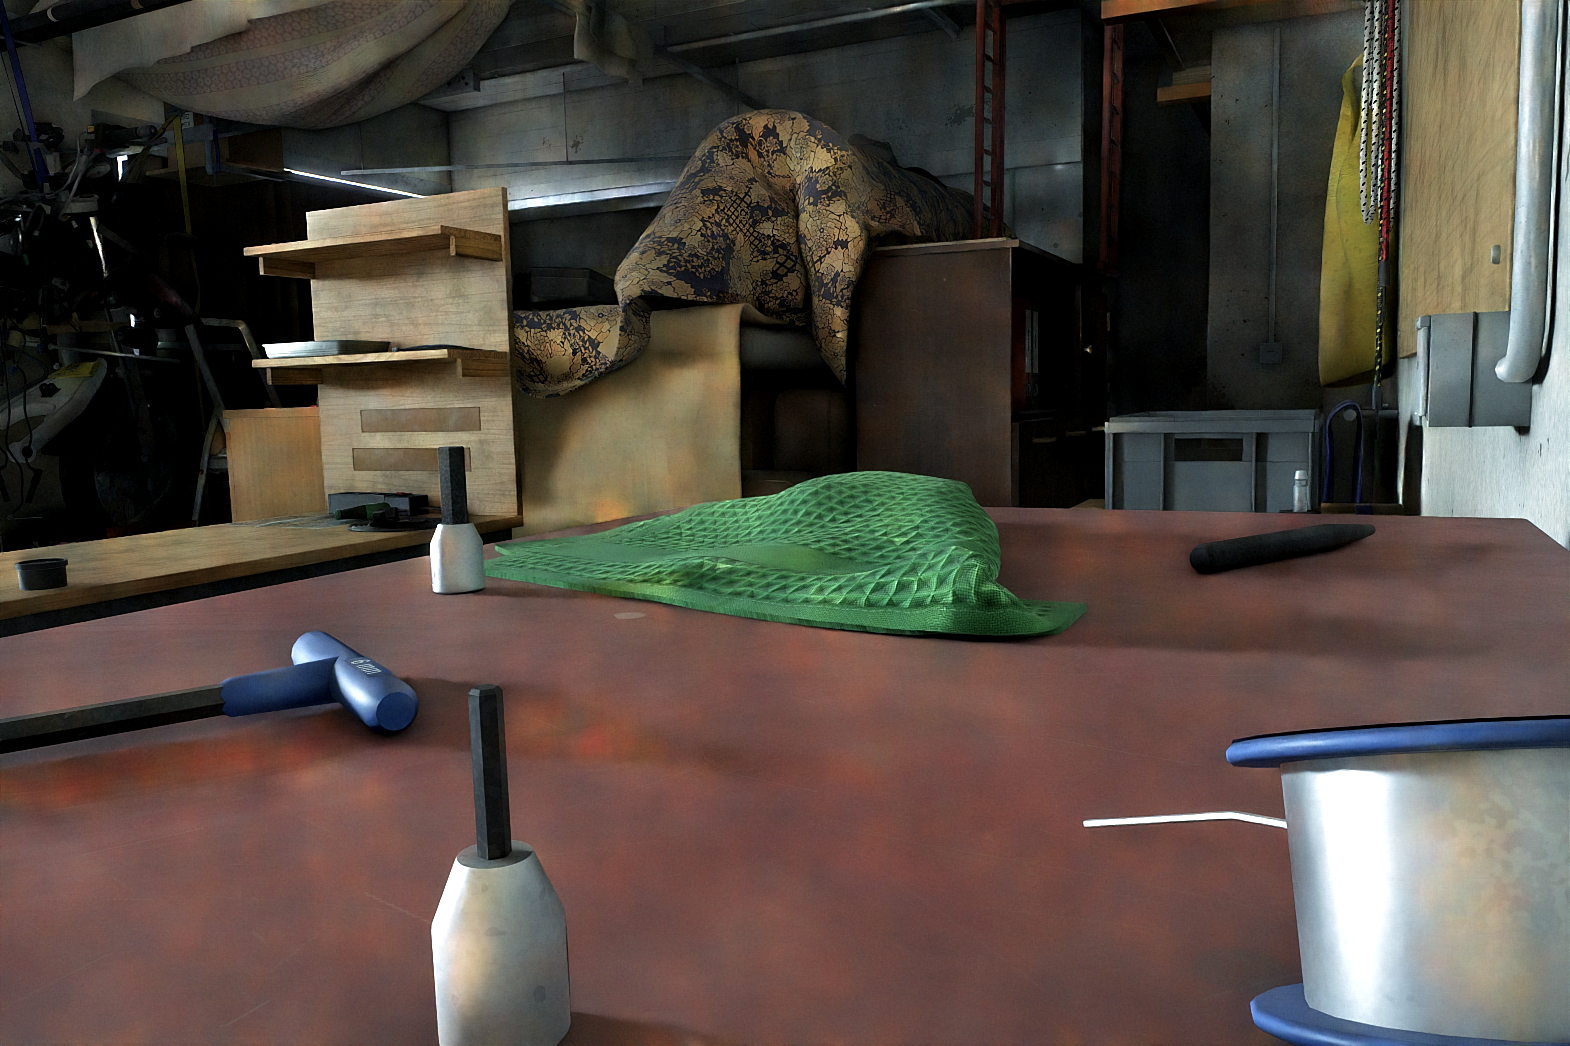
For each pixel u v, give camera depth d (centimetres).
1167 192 647.1
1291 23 365.9
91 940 14.2
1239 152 377.0
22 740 21.7
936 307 288.1
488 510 229.0
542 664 28.7
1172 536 49.9
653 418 297.3
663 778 19.9
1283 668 26.4
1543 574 38.0
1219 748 20.8
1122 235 660.4
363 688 22.9
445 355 207.9
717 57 627.3
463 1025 11.3
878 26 580.7
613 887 15.5
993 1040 11.6
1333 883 10.1
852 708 24.0
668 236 287.6
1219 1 315.1
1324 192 367.6
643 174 674.0
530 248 719.1
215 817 18.5
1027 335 326.8
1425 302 132.9
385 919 14.7
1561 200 57.9
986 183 376.1
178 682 27.7
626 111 674.2
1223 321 385.3
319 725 23.7
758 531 46.6
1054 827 17.3
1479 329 66.2
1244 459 157.2
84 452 385.9
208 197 578.8
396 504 230.9
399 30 392.4
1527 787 9.1
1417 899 9.3
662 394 295.7
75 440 378.9
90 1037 12.0
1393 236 237.4
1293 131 369.4
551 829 17.7
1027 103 574.1
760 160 304.1
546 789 19.5
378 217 232.7
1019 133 577.6
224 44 415.3
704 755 21.1
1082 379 349.7
